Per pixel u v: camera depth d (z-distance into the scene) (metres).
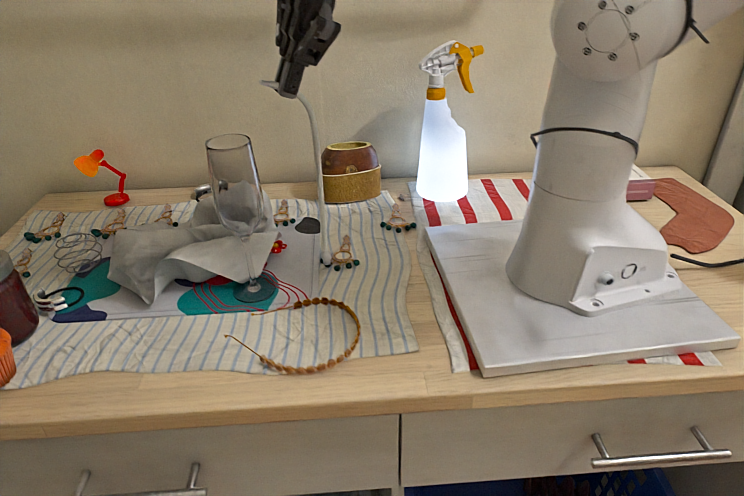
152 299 0.695
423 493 1.309
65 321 0.670
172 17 0.851
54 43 0.859
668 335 0.609
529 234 0.662
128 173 0.991
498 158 1.029
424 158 0.912
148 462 0.616
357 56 0.905
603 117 0.558
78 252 0.815
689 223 0.855
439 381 0.580
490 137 1.004
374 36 0.889
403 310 0.682
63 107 0.916
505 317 0.641
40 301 0.674
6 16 0.833
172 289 0.725
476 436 0.634
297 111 0.949
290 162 1.002
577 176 0.583
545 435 0.642
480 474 0.677
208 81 0.910
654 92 0.979
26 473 0.610
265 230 0.798
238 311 0.684
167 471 0.627
